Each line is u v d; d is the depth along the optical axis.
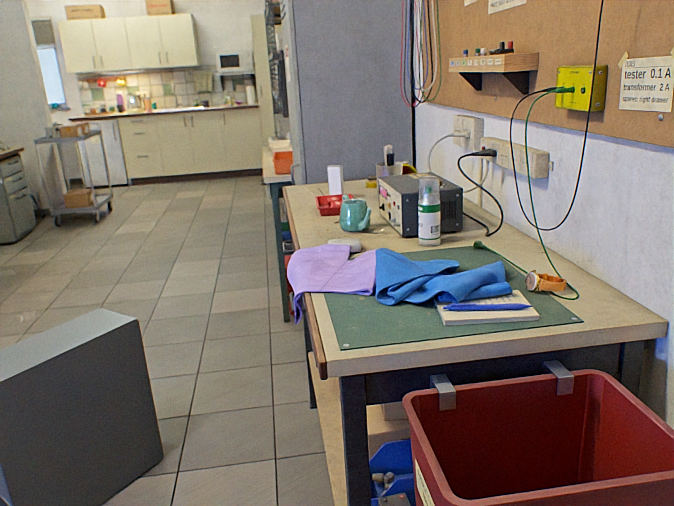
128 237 4.905
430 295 0.966
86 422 1.737
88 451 1.756
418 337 0.853
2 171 4.718
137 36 6.948
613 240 0.986
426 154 2.088
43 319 3.302
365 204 1.402
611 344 0.883
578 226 1.095
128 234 5.000
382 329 0.886
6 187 4.761
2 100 5.545
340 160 2.181
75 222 5.552
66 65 6.944
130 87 7.409
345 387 0.837
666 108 0.798
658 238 0.870
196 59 7.115
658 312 0.887
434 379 0.845
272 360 2.670
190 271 3.955
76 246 4.735
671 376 0.871
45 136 5.404
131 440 1.890
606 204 0.996
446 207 1.333
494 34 1.350
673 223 0.834
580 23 0.990
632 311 0.899
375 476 1.452
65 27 6.817
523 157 1.225
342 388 0.838
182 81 7.470
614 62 0.906
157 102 7.508
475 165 1.606
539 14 1.128
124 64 7.025
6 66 5.459
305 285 1.076
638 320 0.868
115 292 3.653
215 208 5.764
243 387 2.456
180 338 2.953
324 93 2.097
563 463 0.884
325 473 1.905
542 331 0.852
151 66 7.072
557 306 0.927
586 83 0.946
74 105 7.397
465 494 0.876
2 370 1.559
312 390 2.248
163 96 7.496
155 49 7.019
